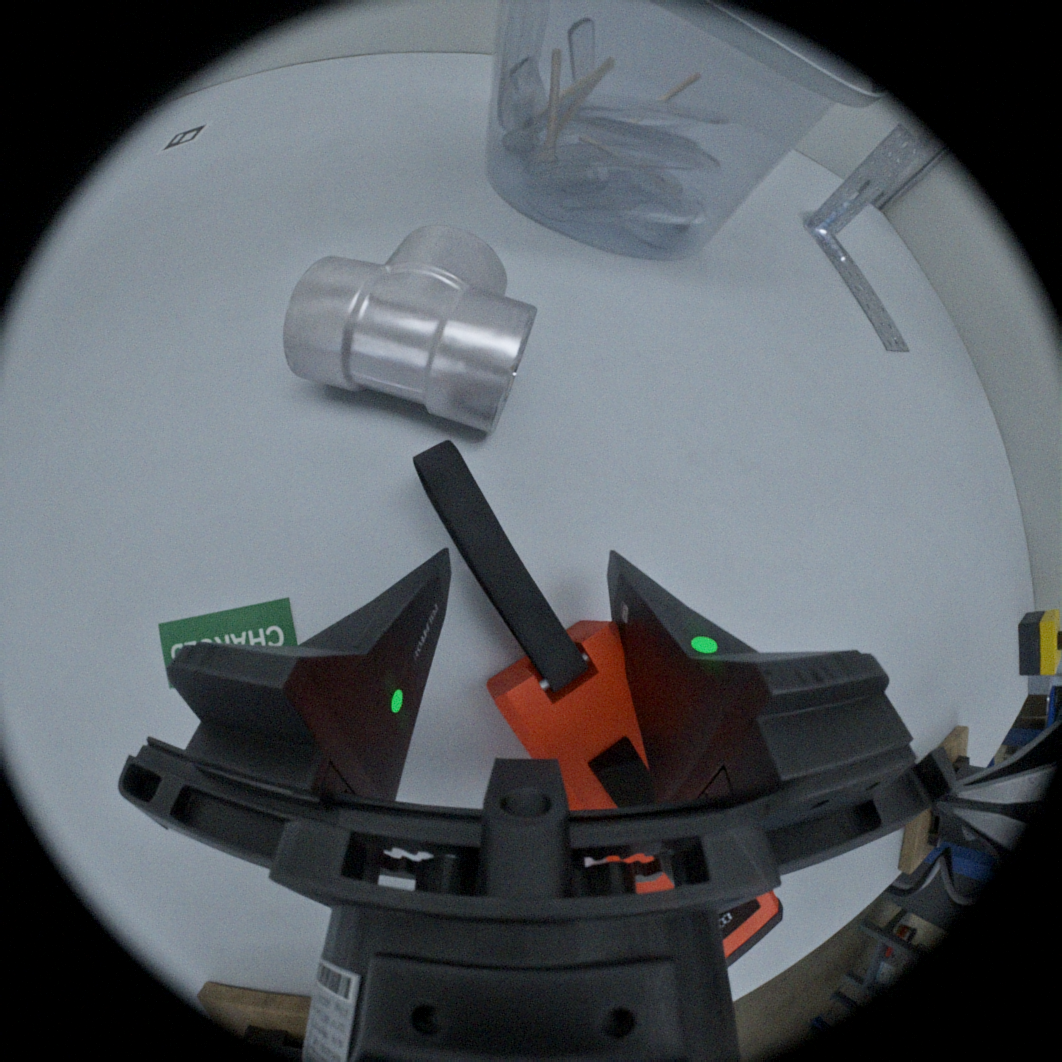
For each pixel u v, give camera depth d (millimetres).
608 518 151
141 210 131
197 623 112
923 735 175
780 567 165
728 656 68
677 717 77
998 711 212
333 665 61
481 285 116
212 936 83
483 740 127
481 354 106
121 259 125
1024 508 295
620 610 110
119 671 100
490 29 206
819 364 204
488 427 125
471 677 131
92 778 86
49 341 107
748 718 52
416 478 139
